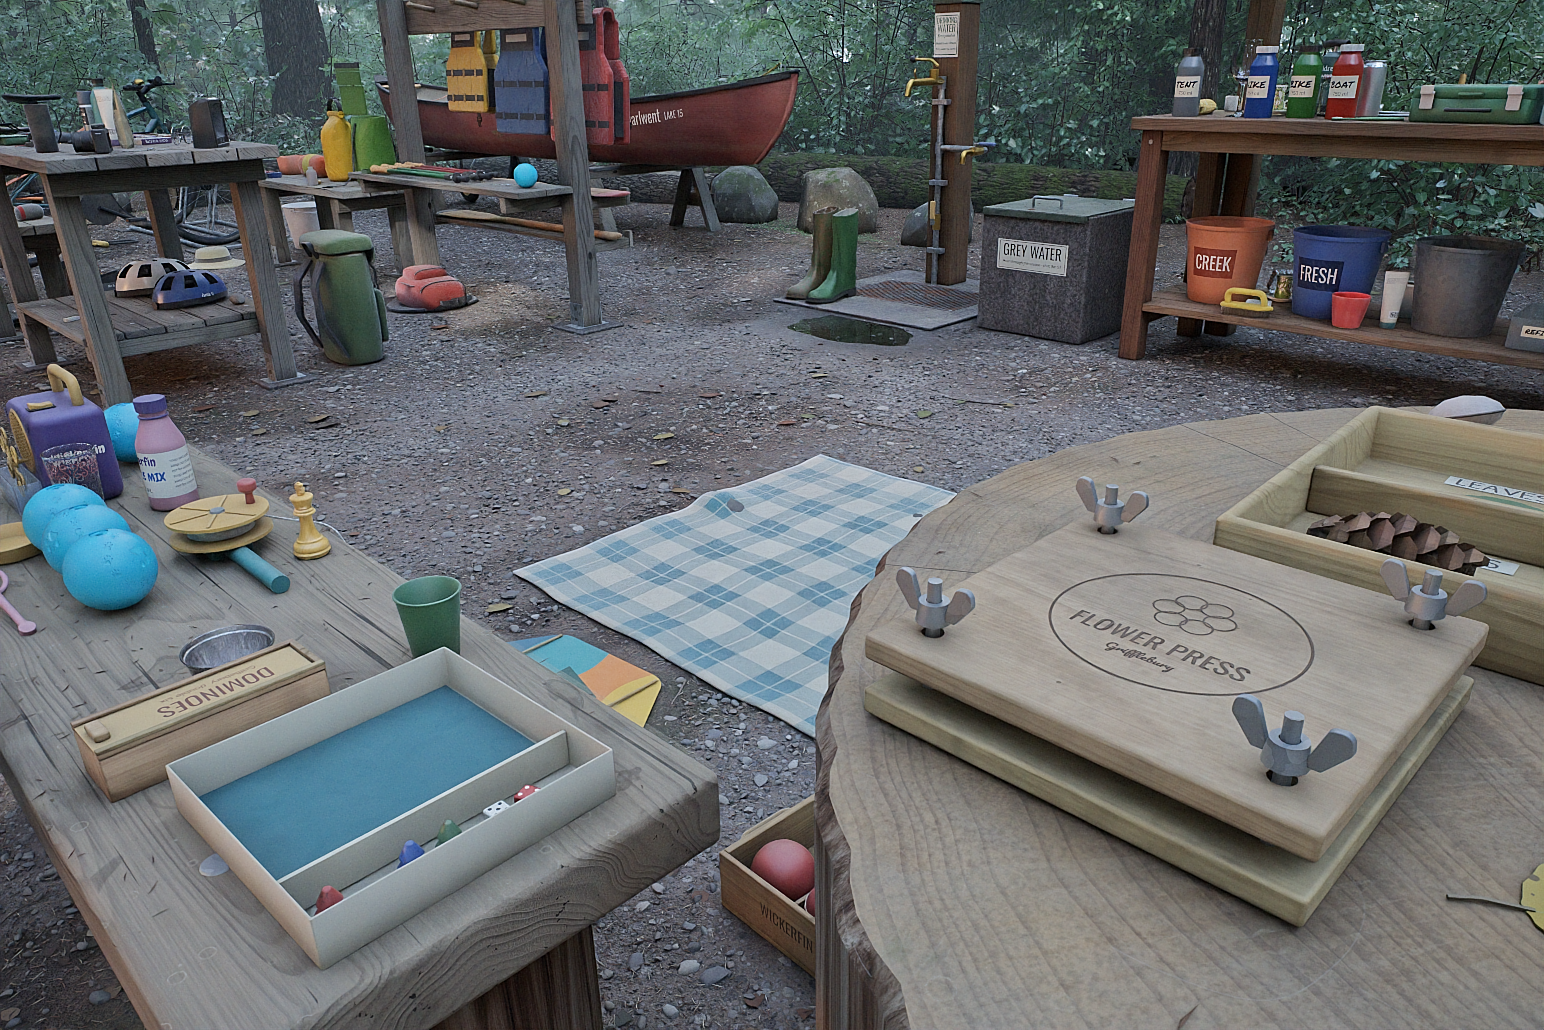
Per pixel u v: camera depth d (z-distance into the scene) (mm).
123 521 1261
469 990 766
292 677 965
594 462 2939
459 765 899
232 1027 670
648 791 879
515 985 860
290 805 855
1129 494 679
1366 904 350
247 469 2943
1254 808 335
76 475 1395
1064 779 390
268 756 912
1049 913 350
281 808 852
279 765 904
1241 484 691
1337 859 349
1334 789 341
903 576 439
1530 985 319
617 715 983
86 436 1456
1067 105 8523
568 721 975
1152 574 484
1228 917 346
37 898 1425
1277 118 3301
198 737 916
